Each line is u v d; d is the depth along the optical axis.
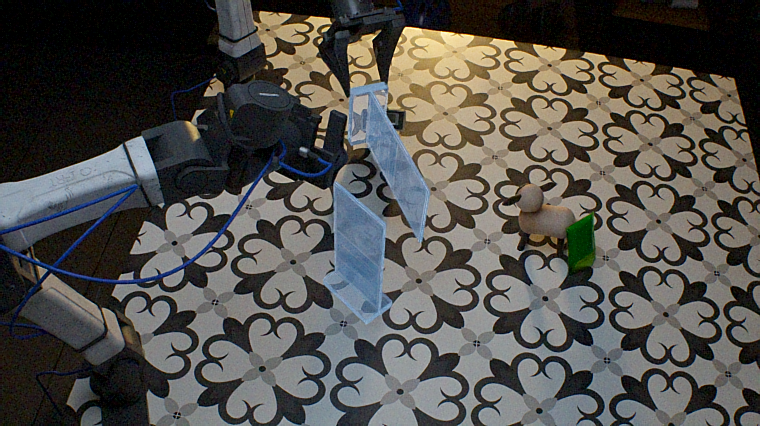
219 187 0.855
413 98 1.570
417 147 1.477
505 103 1.569
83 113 2.804
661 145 1.503
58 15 2.869
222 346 1.181
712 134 1.531
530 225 1.260
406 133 1.502
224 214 1.357
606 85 1.621
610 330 1.214
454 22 3.018
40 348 2.137
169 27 2.855
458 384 1.148
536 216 1.256
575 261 1.269
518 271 1.290
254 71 1.455
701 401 1.126
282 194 1.391
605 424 1.103
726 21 2.918
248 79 1.492
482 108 1.556
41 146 2.686
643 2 2.602
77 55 3.038
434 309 1.237
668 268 1.299
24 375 2.075
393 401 1.127
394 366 1.167
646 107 1.578
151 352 1.169
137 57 3.027
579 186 1.422
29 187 0.786
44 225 0.793
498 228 1.350
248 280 1.265
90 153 2.665
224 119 0.827
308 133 0.939
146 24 2.857
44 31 2.939
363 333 1.204
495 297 1.254
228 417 1.102
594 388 1.144
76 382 1.127
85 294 2.272
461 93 1.585
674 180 1.439
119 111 2.812
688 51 2.778
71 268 2.332
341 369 1.161
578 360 1.177
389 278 1.275
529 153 1.475
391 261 1.298
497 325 1.219
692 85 1.636
